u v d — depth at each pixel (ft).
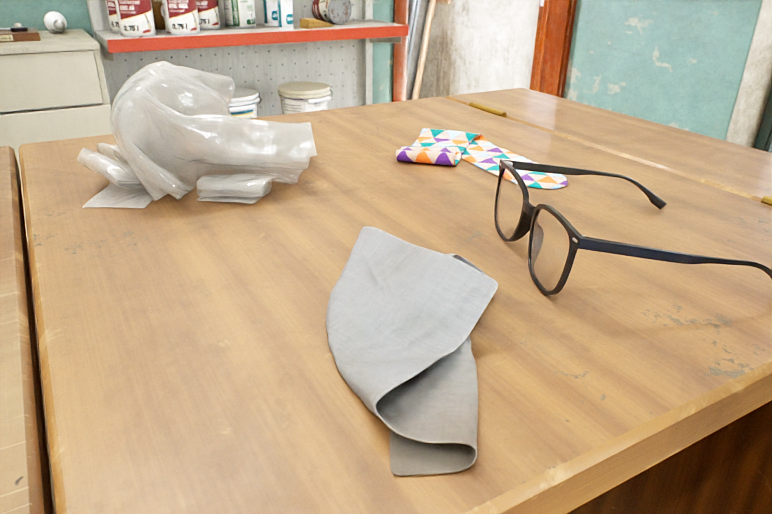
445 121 2.448
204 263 1.305
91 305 1.145
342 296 1.090
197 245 1.384
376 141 2.174
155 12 6.143
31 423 0.868
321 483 0.766
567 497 0.816
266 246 1.384
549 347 1.039
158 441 0.828
